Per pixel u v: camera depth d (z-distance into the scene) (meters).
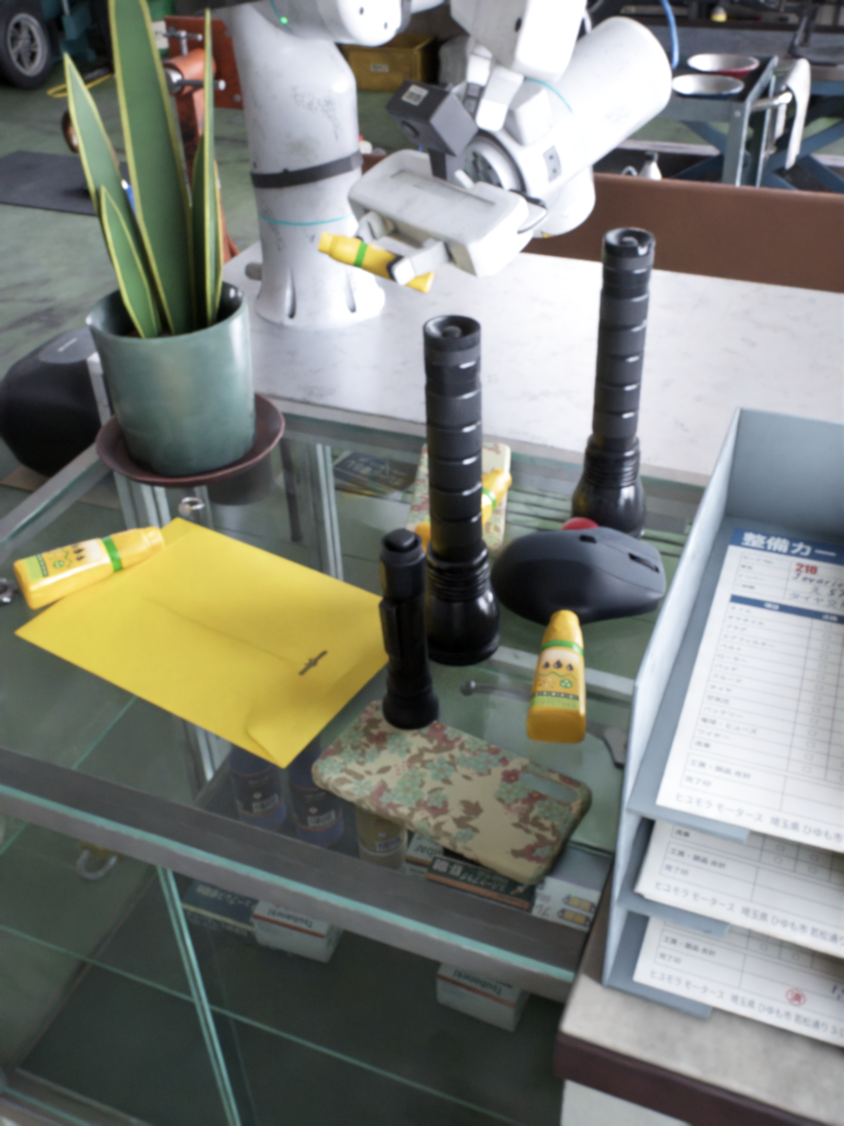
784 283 1.959
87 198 4.251
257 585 0.799
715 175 4.143
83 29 5.842
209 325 0.898
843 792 0.462
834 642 0.536
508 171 0.993
